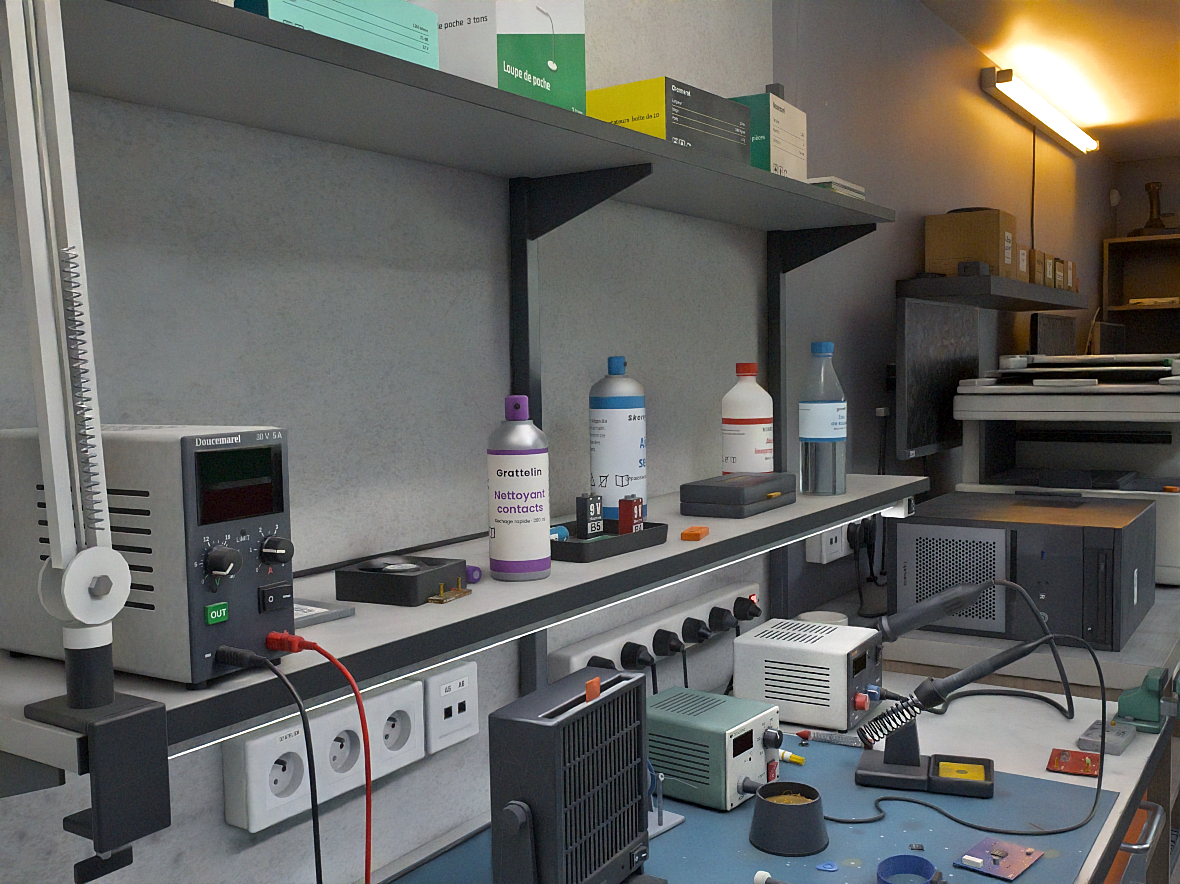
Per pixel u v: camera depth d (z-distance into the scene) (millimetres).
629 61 1540
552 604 947
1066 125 3568
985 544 1854
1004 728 1564
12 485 740
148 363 933
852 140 2233
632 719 1075
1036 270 2753
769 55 1908
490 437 1001
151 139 931
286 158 1049
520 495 988
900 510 1719
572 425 1447
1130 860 1494
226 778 999
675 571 1120
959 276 2388
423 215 1206
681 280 1674
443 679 1188
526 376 1321
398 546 1185
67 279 598
